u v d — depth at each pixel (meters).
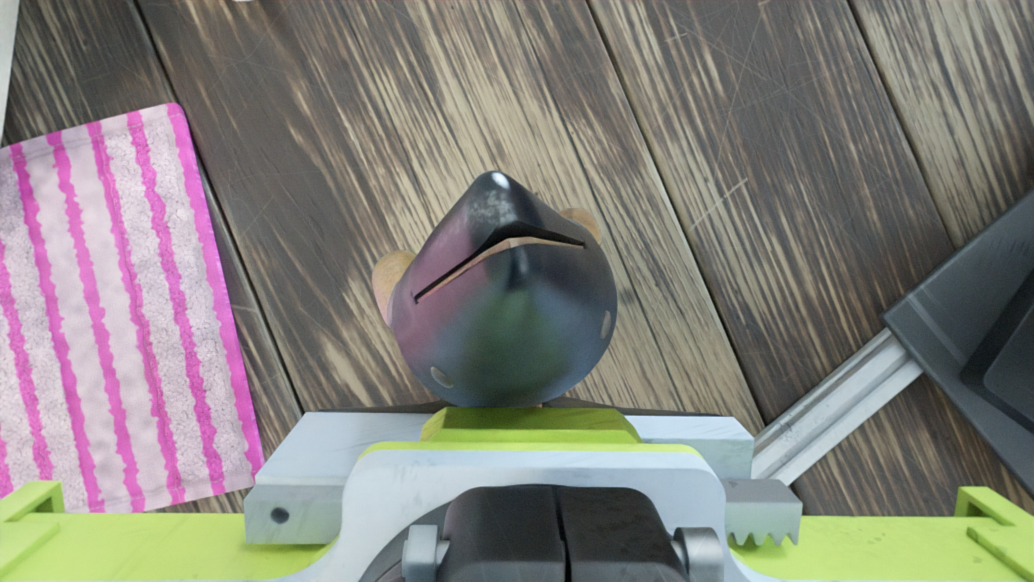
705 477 0.087
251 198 0.315
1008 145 0.317
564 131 0.317
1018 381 0.272
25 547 0.097
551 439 0.094
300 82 0.316
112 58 0.316
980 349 0.285
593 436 0.094
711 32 0.318
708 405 0.313
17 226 0.309
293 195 0.315
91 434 0.307
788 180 0.316
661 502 0.088
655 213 0.316
